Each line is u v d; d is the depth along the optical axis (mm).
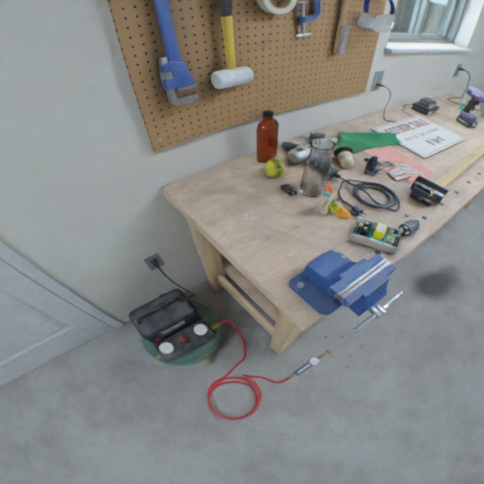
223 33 558
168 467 999
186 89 661
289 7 553
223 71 637
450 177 899
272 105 872
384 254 716
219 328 1285
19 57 390
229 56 610
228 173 937
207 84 682
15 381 1224
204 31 546
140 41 492
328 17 667
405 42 1079
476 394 1137
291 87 847
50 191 680
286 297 648
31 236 740
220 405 1203
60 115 545
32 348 1139
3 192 590
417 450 996
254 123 925
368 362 1312
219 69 661
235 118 835
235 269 1415
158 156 814
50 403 1166
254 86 769
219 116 795
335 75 901
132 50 501
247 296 1579
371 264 556
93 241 916
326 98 981
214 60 630
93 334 1377
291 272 690
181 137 781
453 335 1365
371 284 527
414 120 1194
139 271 1205
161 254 1207
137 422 1138
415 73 1189
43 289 927
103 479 935
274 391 1243
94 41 453
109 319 1330
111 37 465
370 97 1159
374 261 561
